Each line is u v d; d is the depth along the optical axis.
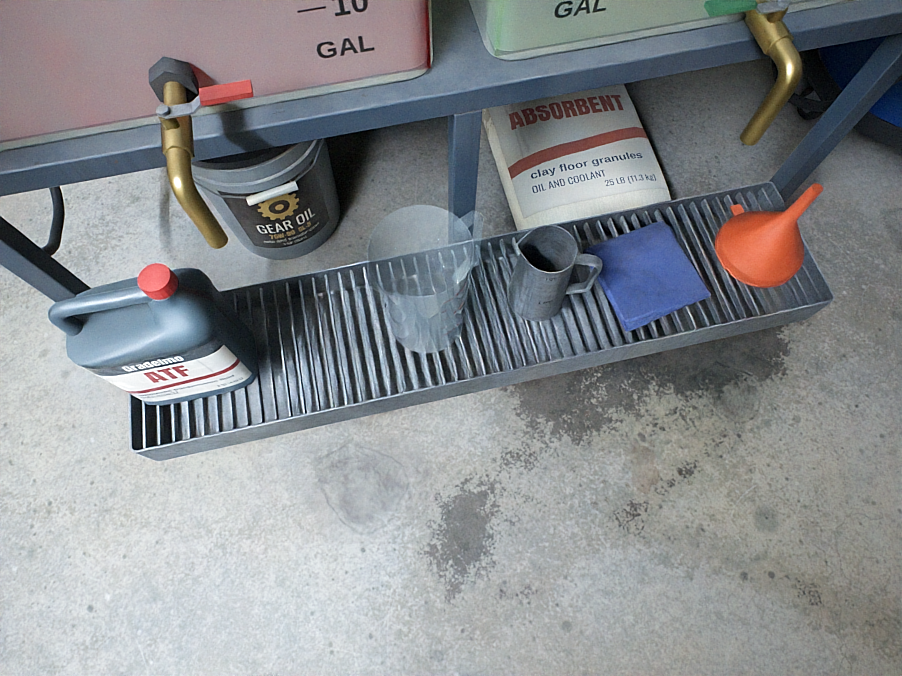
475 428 1.170
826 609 1.037
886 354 1.222
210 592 1.058
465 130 0.792
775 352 1.226
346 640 1.026
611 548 1.080
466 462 1.144
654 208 1.091
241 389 1.035
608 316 1.003
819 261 1.309
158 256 1.332
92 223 1.369
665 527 1.093
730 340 1.238
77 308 0.719
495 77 0.733
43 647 1.026
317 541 1.090
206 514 1.111
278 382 1.039
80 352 0.760
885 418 1.169
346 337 1.071
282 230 1.206
